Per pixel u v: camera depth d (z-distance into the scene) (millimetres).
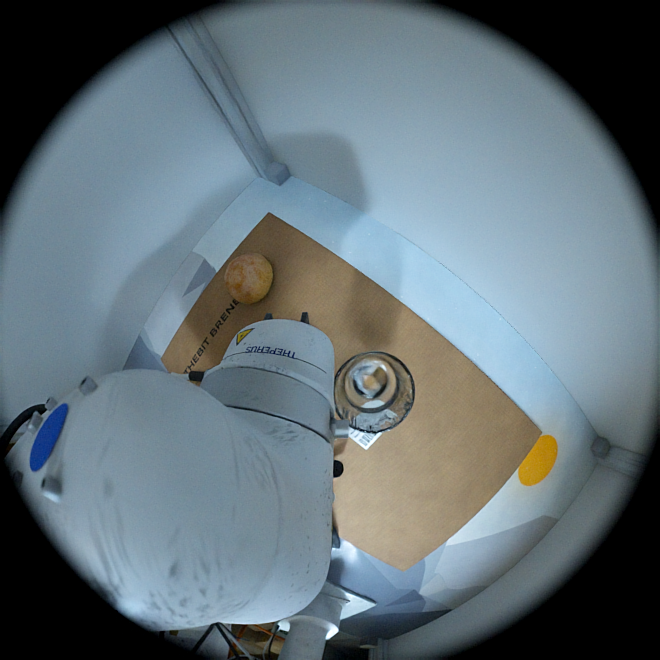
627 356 113
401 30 62
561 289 172
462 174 172
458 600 235
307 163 343
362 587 288
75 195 155
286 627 214
